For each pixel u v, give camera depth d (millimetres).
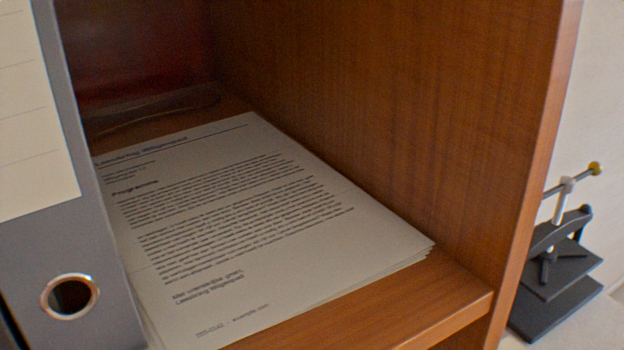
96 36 596
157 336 323
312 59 479
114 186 475
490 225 344
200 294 355
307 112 518
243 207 443
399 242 399
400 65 376
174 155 522
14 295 251
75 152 237
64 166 237
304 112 524
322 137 507
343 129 470
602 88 1326
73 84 607
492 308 365
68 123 229
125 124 581
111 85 634
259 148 531
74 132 233
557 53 263
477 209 350
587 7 1122
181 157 519
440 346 436
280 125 581
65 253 257
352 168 477
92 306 280
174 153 526
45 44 208
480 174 338
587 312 1107
